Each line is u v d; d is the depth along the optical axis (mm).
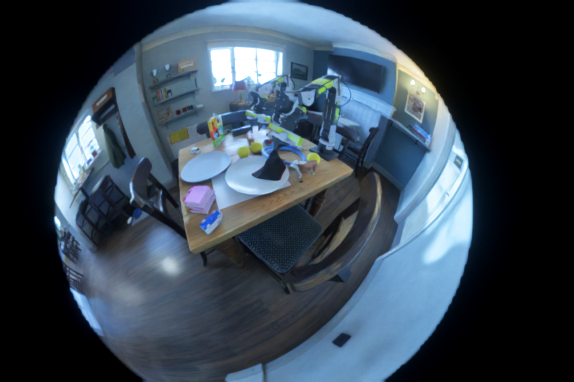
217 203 458
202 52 705
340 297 806
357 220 330
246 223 407
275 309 801
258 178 507
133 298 663
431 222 333
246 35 665
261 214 426
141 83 502
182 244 1131
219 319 735
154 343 409
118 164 1022
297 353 483
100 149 633
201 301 816
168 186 1617
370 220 238
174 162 1706
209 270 991
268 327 708
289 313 775
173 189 1647
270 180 513
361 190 426
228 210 438
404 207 1048
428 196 582
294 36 761
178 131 1456
